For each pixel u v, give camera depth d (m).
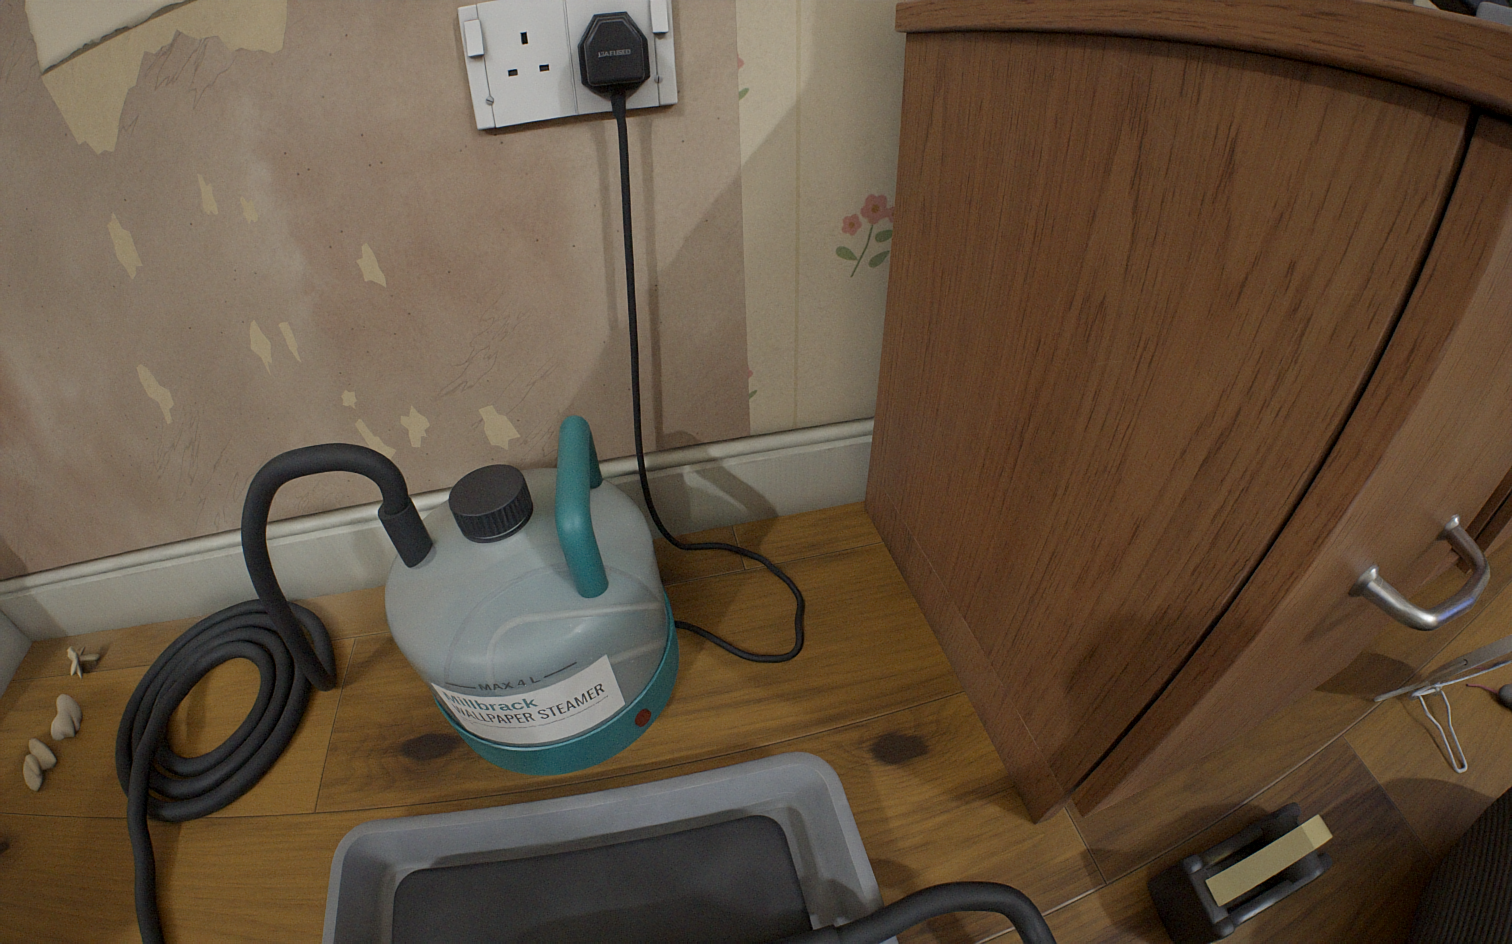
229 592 0.508
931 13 0.304
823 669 0.489
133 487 0.419
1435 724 0.360
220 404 0.409
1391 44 0.091
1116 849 0.350
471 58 0.317
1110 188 0.227
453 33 0.309
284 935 0.290
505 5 0.302
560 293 0.449
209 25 0.244
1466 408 0.139
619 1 0.320
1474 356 0.117
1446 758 0.341
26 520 0.386
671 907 0.318
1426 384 0.117
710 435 0.574
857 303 0.522
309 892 0.319
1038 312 0.301
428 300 0.420
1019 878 0.344
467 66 0.320
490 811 0.351
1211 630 0.223
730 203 0.439
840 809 0.357
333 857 0.311
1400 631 0.460
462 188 0.377
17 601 0.414
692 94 0.379
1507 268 0.095
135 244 0.307
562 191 0.400
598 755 0.415
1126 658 0.271
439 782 0.401
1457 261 0.099
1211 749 0.331
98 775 0.349
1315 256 0.144
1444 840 0.287
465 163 0.367
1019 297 0.314
